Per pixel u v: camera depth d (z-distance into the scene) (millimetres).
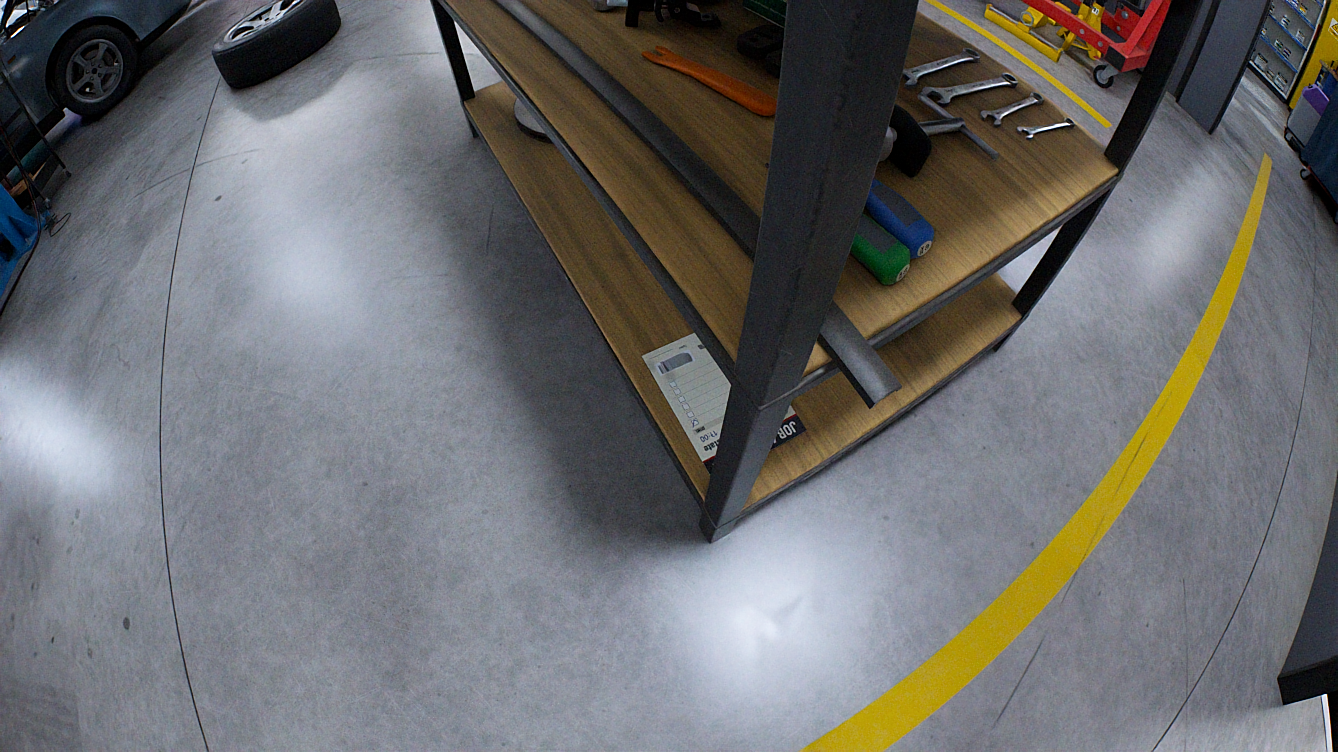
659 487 816
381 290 1084
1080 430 758
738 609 705
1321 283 779
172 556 792
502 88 1246
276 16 1850
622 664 679
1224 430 667
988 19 1689
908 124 443
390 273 1107
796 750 580
